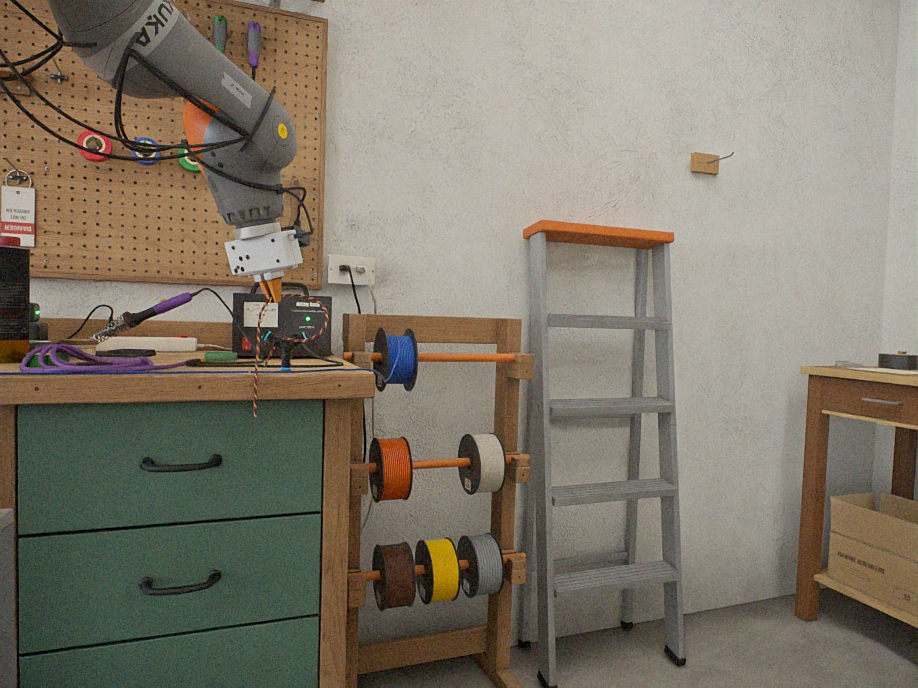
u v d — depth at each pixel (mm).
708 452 2035
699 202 1968
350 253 1578
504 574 1474
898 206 2253
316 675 1047
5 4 1274
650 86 1878
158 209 1394
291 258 943
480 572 1456
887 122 2260
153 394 890
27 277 1003
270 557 1010
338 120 1549
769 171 2067
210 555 976
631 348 1903
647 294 1914
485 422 1739
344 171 1561
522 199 1744
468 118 1673
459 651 1635
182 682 971
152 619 950
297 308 1272
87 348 1105
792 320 2139
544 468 1614
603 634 1890
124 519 929
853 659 1782
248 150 870
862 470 2308
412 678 1629
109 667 932
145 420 933
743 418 2082
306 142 1502
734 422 2068
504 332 1579
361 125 1571
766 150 2057
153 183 1387
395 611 1672
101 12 706
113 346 1315
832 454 2246
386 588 1370
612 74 1828
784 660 1768
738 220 2029
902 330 2234
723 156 1993
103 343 1308
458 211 1677
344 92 1551
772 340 2111
